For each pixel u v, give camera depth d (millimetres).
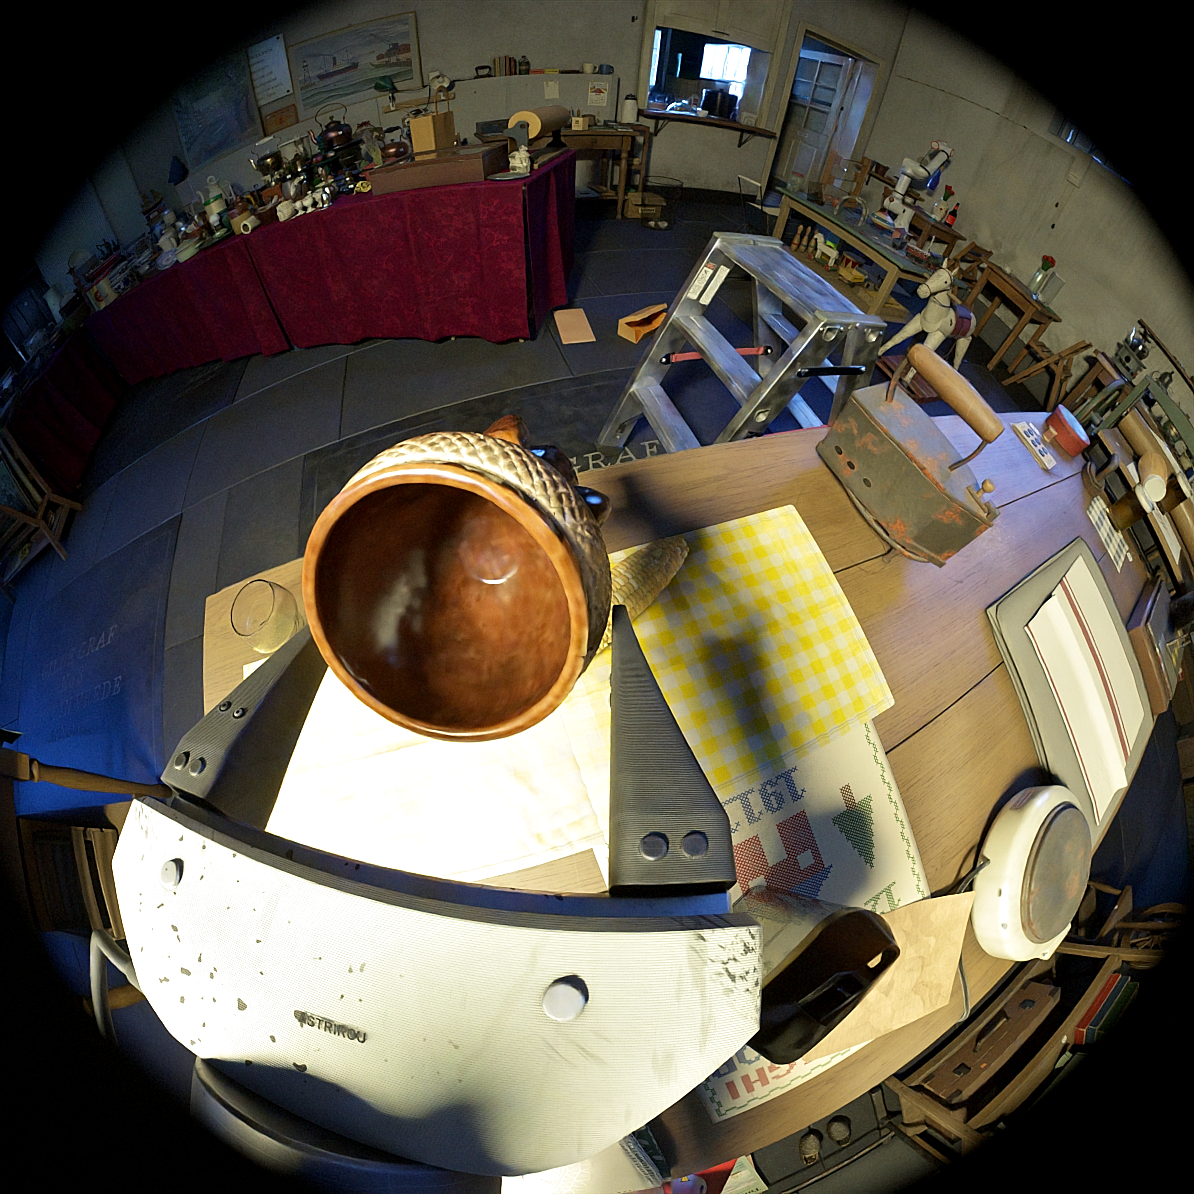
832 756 333
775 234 2000
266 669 90
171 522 1240
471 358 1634
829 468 470
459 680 132
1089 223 871
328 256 1179
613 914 59
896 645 380
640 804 68
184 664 1019
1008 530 466
